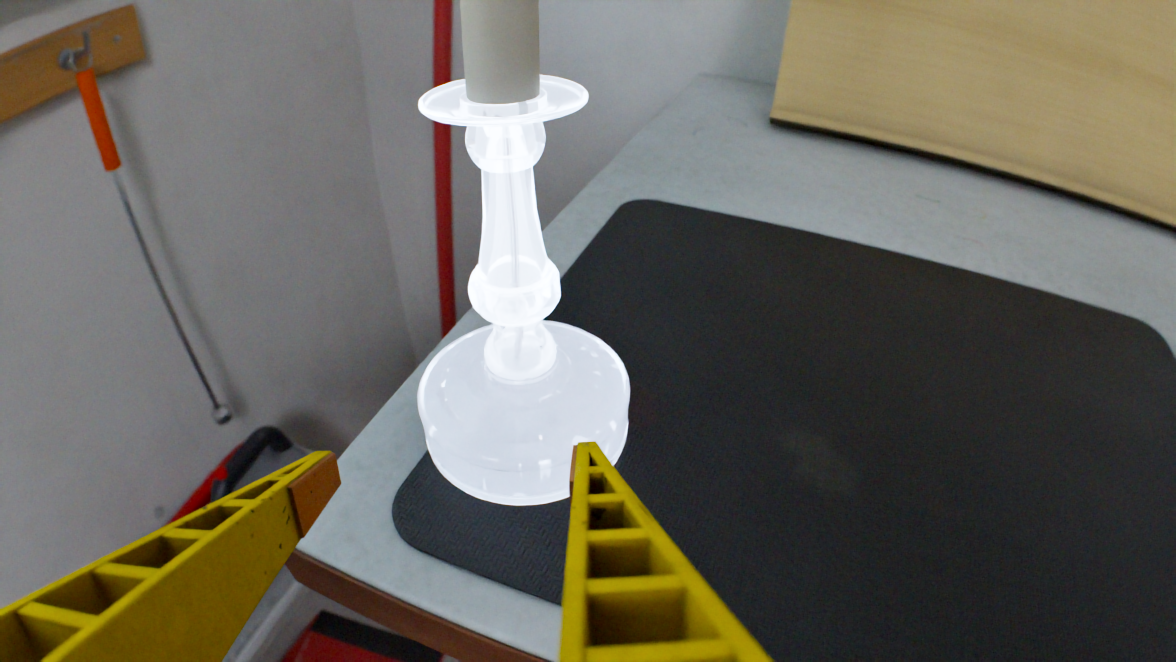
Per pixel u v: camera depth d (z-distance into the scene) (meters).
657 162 0.432
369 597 0.175
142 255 0.560
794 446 0.220
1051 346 0.274
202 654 0.072
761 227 0.355
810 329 0.277
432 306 1.079
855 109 0.490
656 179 0.408
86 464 0.529
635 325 0.275
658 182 0.404
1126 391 0.247
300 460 0.122
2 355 0.413
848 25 0.478
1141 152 0.417
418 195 0.936
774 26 0.619
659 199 0.383
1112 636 0.151
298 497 0.109
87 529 0.534
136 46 0.463
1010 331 0.283
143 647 0.060
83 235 0.482
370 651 0.883
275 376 0.817
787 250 0.335
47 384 0.470
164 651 0.064
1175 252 0.388
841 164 0.452
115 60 0.446
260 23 0.622
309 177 0.790
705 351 0.262
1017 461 0.213
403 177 0.924
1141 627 0.151
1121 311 0.309
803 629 0.163
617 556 0.083
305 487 0.113
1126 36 0.401
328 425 0.963
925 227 0.374
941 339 0.275
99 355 0.529
